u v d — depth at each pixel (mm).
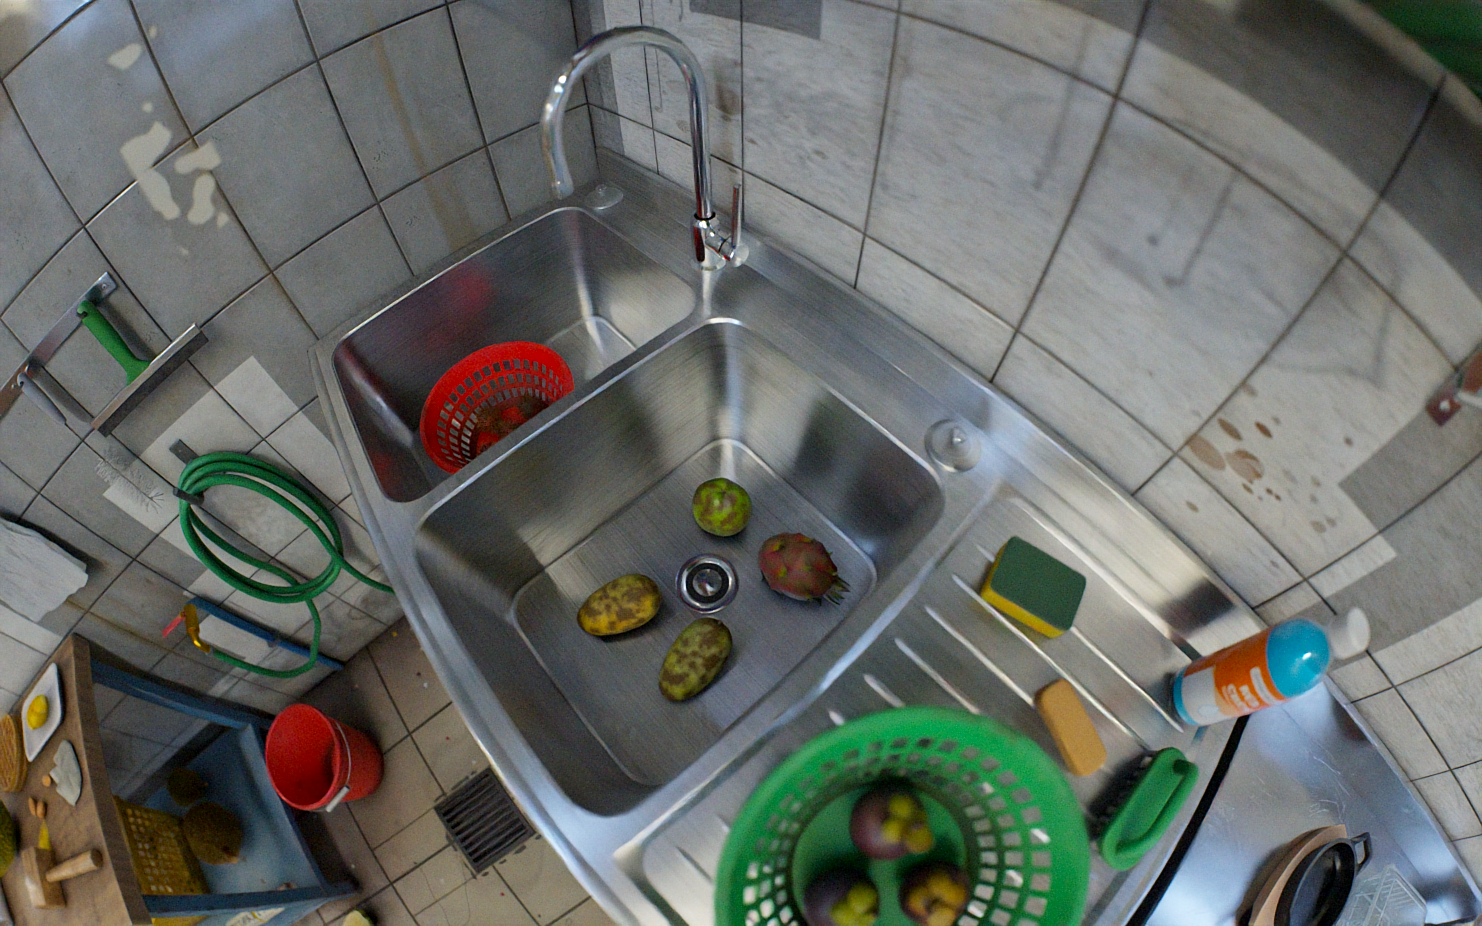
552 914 896
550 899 918
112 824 336
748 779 400
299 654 1028
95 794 340
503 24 620
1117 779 366
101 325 383
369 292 756
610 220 827
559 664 685
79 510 461
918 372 612
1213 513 391
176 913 342
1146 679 419
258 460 722
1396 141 124
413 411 883
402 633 1276
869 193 527
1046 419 517
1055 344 457
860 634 464
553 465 646
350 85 525
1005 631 463
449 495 550
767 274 726
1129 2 223
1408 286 159
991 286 480
